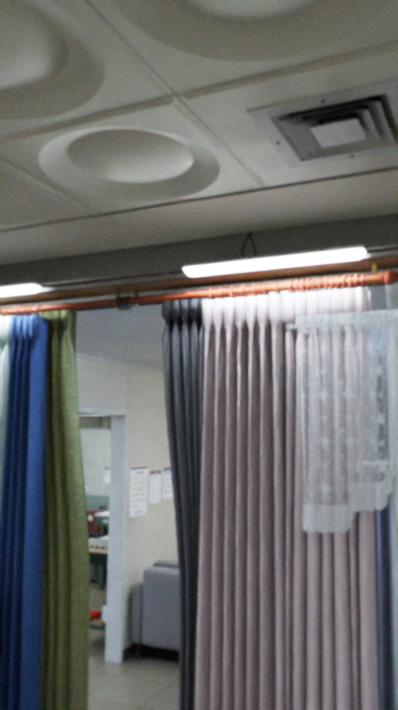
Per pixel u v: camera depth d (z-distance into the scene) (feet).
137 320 11.335
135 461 18.529
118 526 17.780
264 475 7.504
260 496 7.427
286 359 7.588
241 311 7.819
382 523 11.588
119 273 8.634
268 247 7.774
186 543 8.176
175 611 17.144
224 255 7.988
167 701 14.921
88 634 8.868
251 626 7.349
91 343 14.351
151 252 8.484
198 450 8.362
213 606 7.526
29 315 9.495
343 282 7.381
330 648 6.957
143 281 8.553
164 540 19.928
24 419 9.113
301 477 7.283
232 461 7.762
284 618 7.300
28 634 8.708
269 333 7.851
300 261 7.399
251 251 7.865
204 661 7.610
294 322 7.708
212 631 7.490
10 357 9.286
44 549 9.247
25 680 8.617
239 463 7.620
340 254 7.183
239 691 7.326
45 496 9.397
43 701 9.000
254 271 7.918
